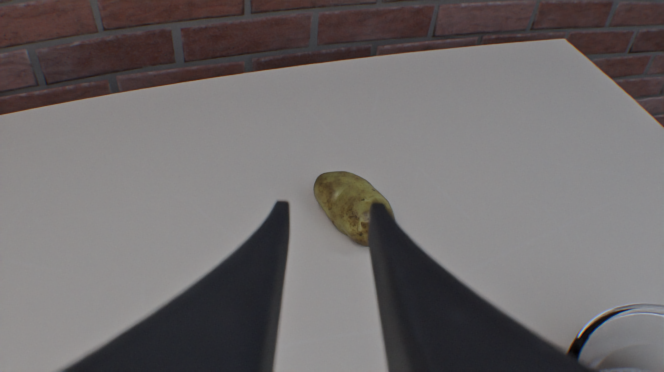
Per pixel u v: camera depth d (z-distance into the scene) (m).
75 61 0.721
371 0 0.818
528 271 0.525
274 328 0.089
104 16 0.689
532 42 0.885
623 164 0.665
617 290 0.514
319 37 0.841
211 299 0.081
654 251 0.557
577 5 0.963
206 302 0.080
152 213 0.539
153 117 0.652
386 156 0.634
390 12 0.848
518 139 0.681
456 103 0.727
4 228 0.504
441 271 0.094
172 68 0.793
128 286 0.473
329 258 0.518
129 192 0.557
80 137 0.614
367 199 0.515
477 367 0.066
